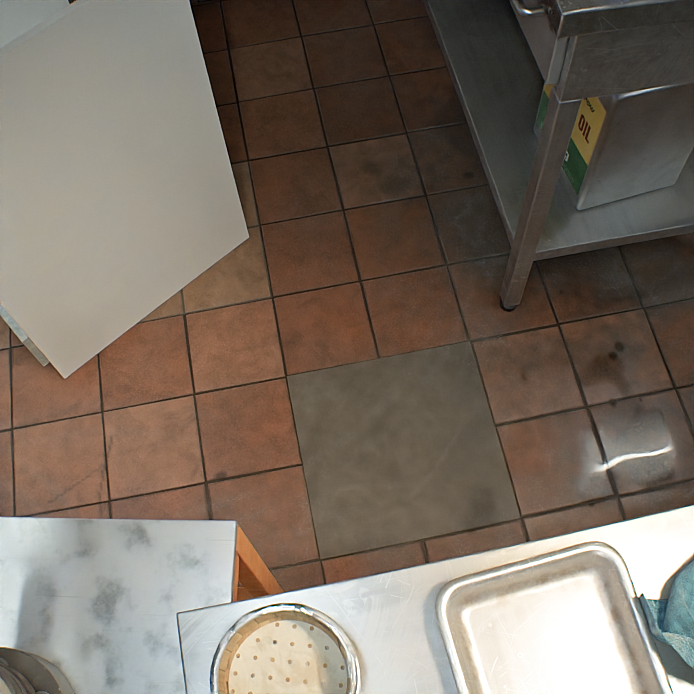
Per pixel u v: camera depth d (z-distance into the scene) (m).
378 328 1.845
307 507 1.674
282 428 1.750
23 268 1.477
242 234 1.932
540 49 1.211
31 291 1.537
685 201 1.682
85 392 1.802
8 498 1.700
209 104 1.533
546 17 1.158
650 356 1.793
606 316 1.840
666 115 1.454
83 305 1.683
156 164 1.545
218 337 1.850
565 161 1.648
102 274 1.658
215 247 1.889
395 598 0.785
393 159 2.052
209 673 0.760
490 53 1.880
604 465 1.689
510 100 1.814
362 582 0.793
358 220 1.975
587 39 1.114
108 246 1.611
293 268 1.922
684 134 1.528
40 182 1.363
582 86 1.203
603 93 1.226
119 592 0.939
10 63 1.156
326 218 1.980
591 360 1.793
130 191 1.545
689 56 1.182
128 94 1.368
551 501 1.660
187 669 0.762
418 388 1.778
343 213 1.988
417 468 1.700
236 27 2.279
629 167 1.577
